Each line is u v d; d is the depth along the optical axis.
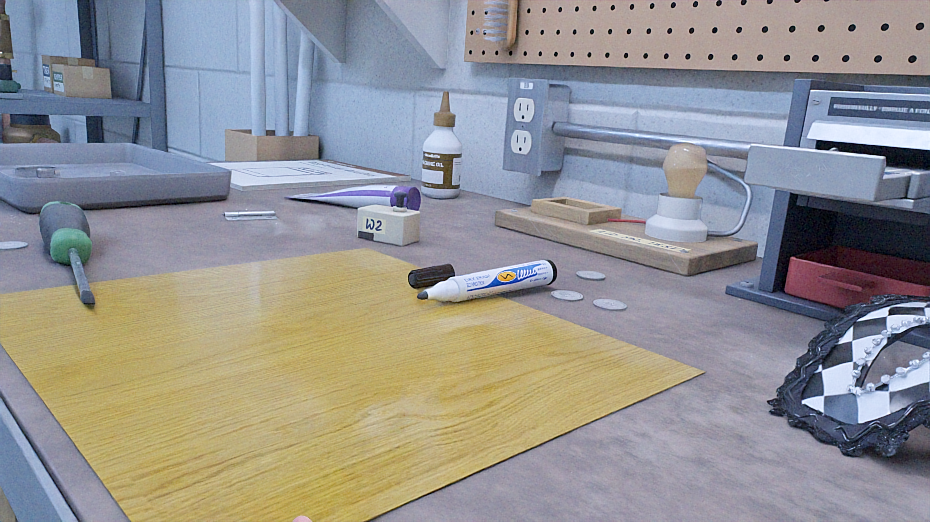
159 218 0.710
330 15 1.187
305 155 1.280
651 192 0.810
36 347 0.378
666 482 0.289
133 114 1.789
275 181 0.953
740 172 0.731
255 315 0.447
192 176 0.785
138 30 1.912
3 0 2.539
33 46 2.697
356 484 0.270
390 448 0.298
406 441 0.305
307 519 0.238
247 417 0.317
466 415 0.332
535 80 0.850
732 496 0.283
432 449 0.300
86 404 0.320
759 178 0.444
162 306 0.453
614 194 0.848
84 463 0.276
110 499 0.255
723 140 0.713
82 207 0.718
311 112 1.327
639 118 0.811
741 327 0.493
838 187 0.411
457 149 0.934
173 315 0.438
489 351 0.413
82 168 0.961
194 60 1.678
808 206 0.529
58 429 0.300
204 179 0.796
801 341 0.473
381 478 0.276
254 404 0.329
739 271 0.655
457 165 0.940
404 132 1.130
